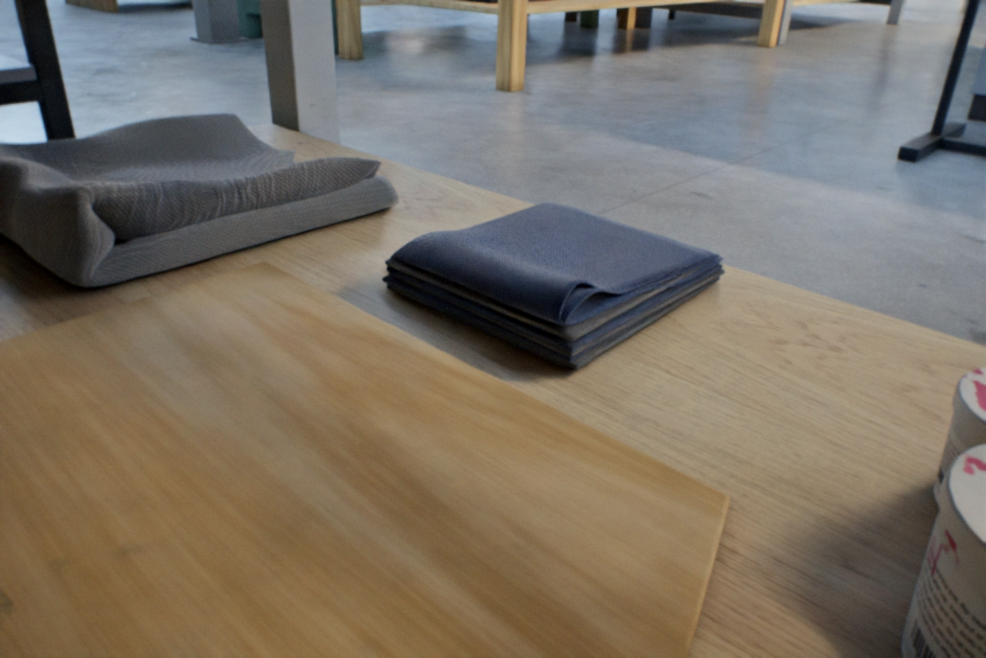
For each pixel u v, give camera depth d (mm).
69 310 556
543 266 575
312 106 1063
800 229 1240
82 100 1945
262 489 373
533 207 705
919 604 291
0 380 453
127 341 499
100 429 413
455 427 425
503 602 315
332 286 607
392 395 452
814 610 328
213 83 2197
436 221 749
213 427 418
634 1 2602
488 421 431
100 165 779
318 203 711
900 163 1639
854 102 2255
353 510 362
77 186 571
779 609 328
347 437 414
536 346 508
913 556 359
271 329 521
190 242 625
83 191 567
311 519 356
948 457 378
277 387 456
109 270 584
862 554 359
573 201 1330
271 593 316
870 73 2781
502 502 371
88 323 520
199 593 314
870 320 583
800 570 349
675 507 371
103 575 321
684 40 3472
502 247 608
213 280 588
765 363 519
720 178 1488
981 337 917
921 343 552
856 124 1980
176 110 1871
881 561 355
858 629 319
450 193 829
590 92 2250
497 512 364
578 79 2444
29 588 313
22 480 373
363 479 383
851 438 443
